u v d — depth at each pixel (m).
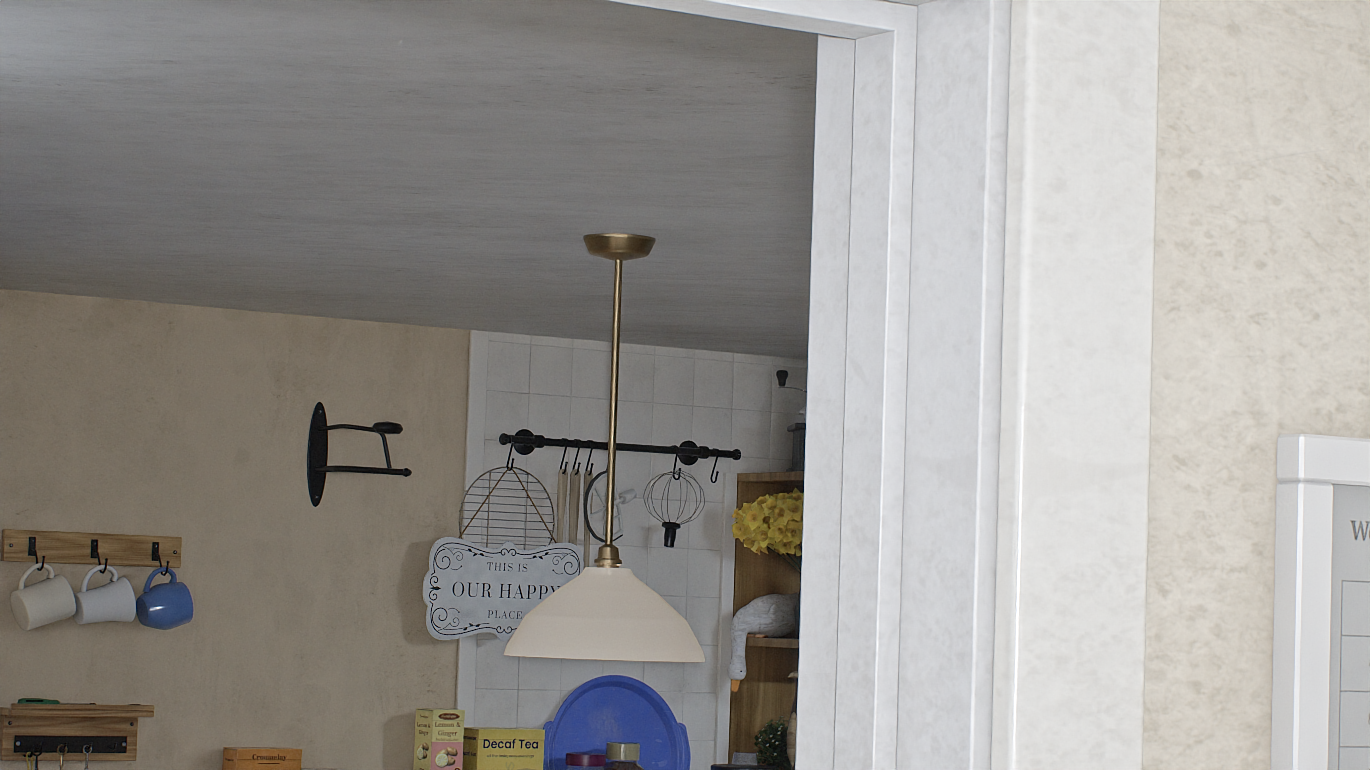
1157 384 1.328
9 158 4.198
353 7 3.050
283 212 4.683
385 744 6.423
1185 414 1.336
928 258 1.311
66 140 4.013
